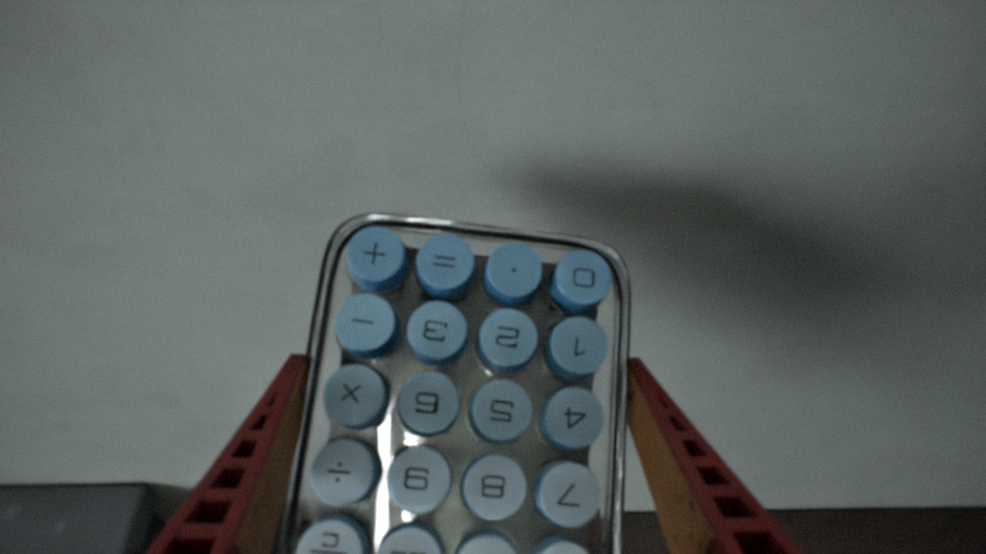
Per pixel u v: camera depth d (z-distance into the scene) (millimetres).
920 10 192
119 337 307
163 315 295
